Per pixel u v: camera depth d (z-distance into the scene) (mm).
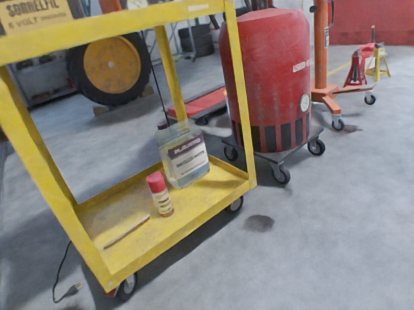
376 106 1663
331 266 758
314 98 1682
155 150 1723
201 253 904
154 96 3026
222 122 1925
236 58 745
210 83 3053
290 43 911
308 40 972
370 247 783
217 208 881
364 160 1183
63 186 967
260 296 724
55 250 1050
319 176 1149
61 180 956
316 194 1051
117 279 699
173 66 1093
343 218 910
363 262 744
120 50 2797
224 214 1058
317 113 1744
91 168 1671
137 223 881
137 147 1824
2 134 2649
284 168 1102
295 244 858
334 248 811
